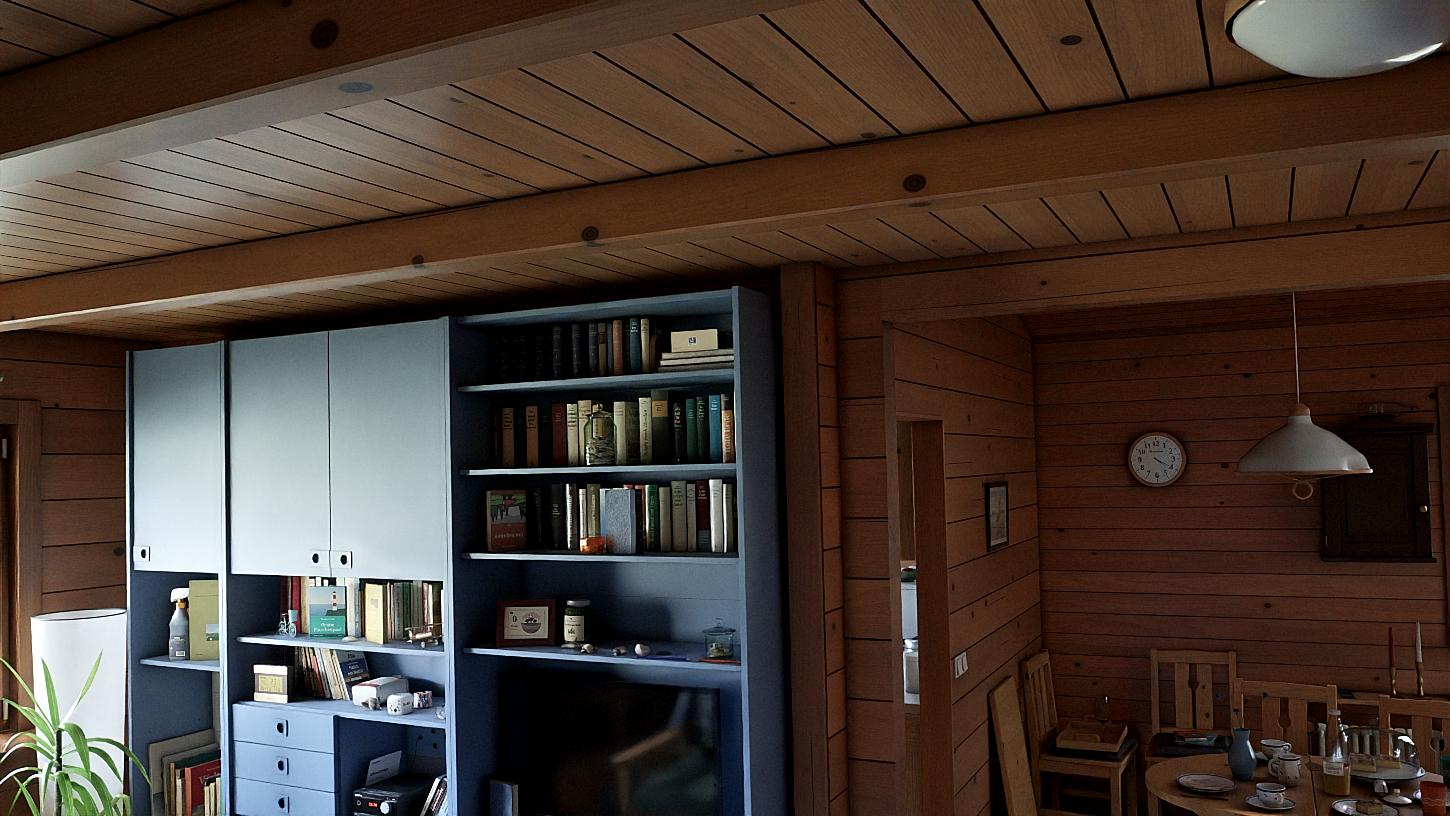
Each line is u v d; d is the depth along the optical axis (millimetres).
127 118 1386
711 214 2082
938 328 4253
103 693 3802
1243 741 3800
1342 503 5054
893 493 3214
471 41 1148
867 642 3178
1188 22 1444
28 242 2589
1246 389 5462
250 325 4126
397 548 3469
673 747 3212
